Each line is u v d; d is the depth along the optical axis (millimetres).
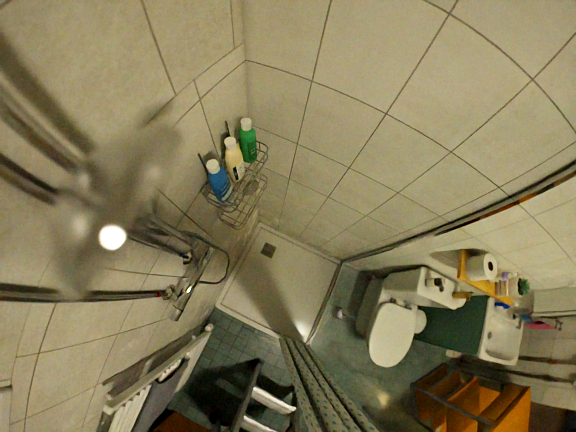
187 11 221
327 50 349
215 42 319
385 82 354
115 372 404
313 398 554
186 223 567
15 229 124
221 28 308
